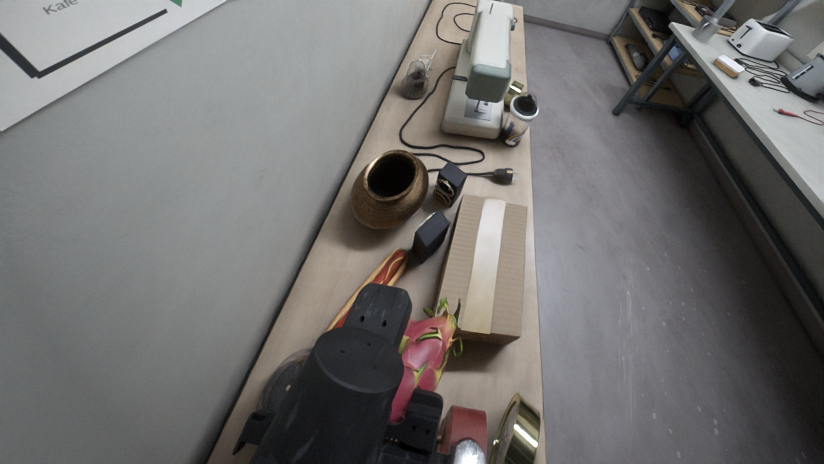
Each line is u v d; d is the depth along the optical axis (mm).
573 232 1416
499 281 495
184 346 278
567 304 1182
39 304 161
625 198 1653
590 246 1388
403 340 315
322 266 504
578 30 3001
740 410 1086
